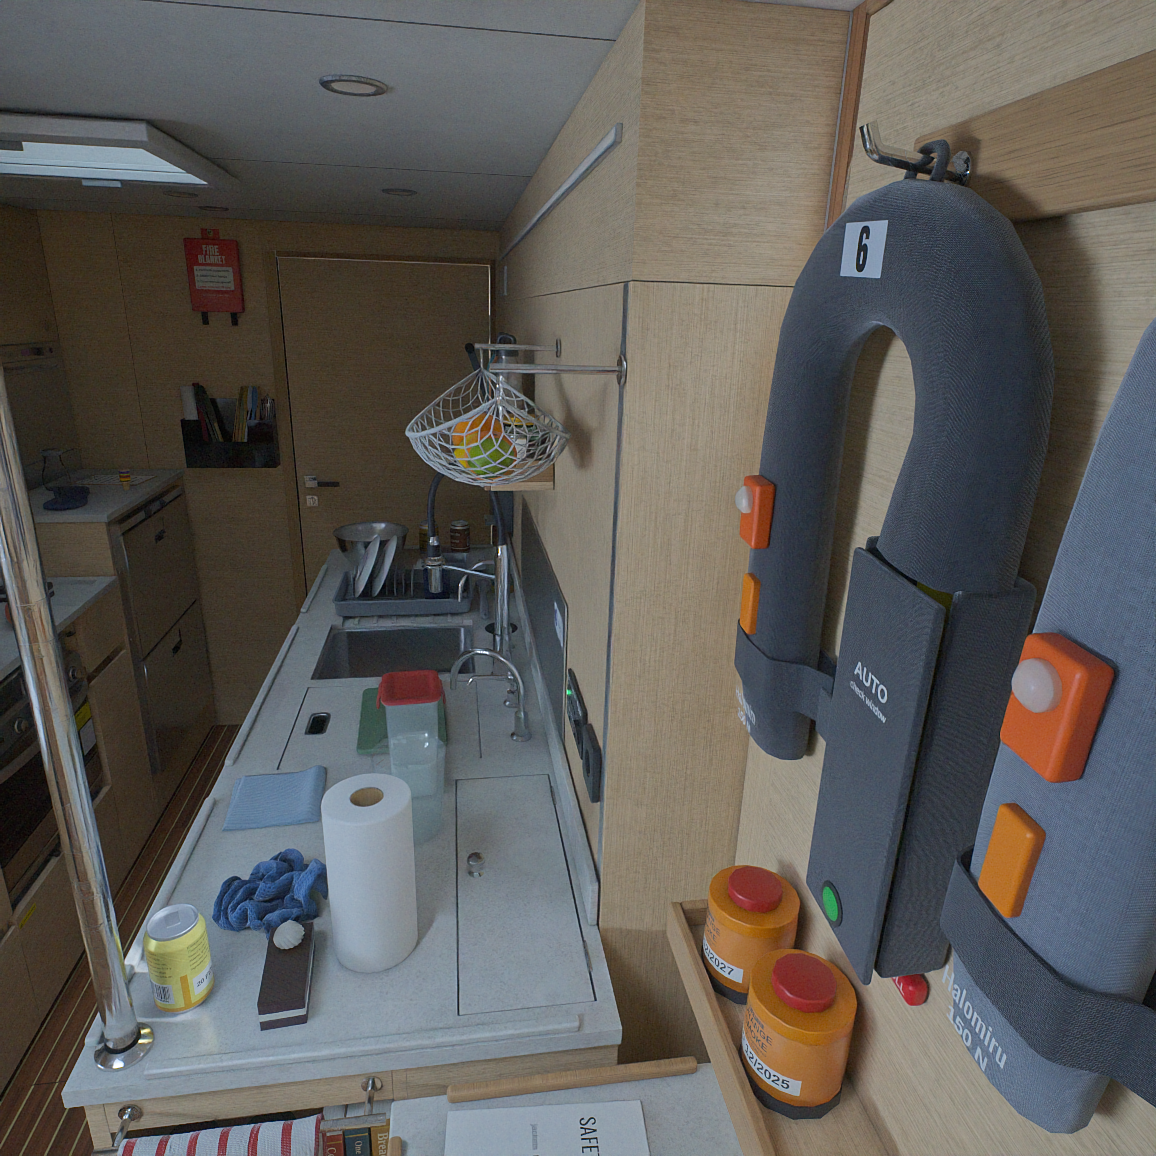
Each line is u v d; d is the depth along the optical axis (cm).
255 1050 85.9
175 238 271.0
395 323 289.4
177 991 89.5
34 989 187.3
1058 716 30.4
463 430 113.4
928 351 40.2
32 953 186.8
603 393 95.5
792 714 65.2
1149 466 28.0
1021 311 36.1
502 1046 89.3
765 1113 60.4
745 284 81.4
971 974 38.2
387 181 182.7
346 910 94.9
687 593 92.0
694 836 103.9
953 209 39.3
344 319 286.3
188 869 114.8
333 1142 94.1
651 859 104.0
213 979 94.0
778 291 82.0
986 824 37.4
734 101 75.5
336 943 98.6
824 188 79.4
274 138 139.4
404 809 93.9
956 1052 49.4
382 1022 91.1
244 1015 91.5
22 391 250.4
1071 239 38.9
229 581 313.0
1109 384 36.8
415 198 209.2
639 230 78.0
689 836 103.7
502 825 126.9
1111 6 36.2
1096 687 29.4
